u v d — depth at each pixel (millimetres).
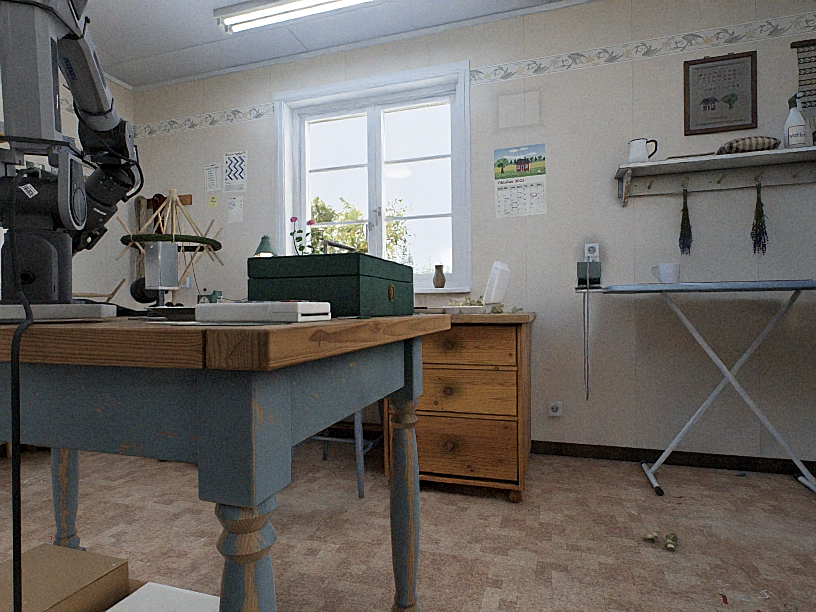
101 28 2622
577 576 1348
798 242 2124
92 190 808
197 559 1462
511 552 1483
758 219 2120
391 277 743
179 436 418
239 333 326
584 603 1226
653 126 2304
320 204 10803
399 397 813
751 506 1800
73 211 547
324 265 638
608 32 2365
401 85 2728
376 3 2432
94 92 713
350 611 1204
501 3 2443
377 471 2229
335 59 2835
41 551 978
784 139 2054
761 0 2164
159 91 3252
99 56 2910
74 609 835
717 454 2214
